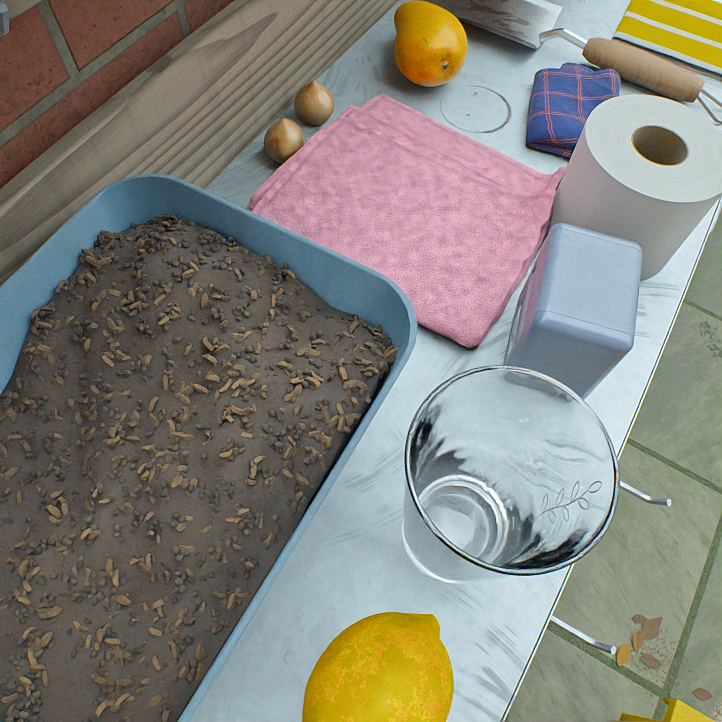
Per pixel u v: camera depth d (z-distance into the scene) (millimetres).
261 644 340
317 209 476
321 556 365
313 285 355
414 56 528
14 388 335
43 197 362
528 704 1059
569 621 1129
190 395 328
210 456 303
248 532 296
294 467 304
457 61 535
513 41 616
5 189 347
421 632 293
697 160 399
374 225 469
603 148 402
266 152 529
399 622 296
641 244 422
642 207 392
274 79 518
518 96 573
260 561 301
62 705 270
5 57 349
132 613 297
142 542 304
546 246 372
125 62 432
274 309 342
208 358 330
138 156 419
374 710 256
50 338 334
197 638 289
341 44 589
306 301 352
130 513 306
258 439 304
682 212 390
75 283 340
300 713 324
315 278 349
